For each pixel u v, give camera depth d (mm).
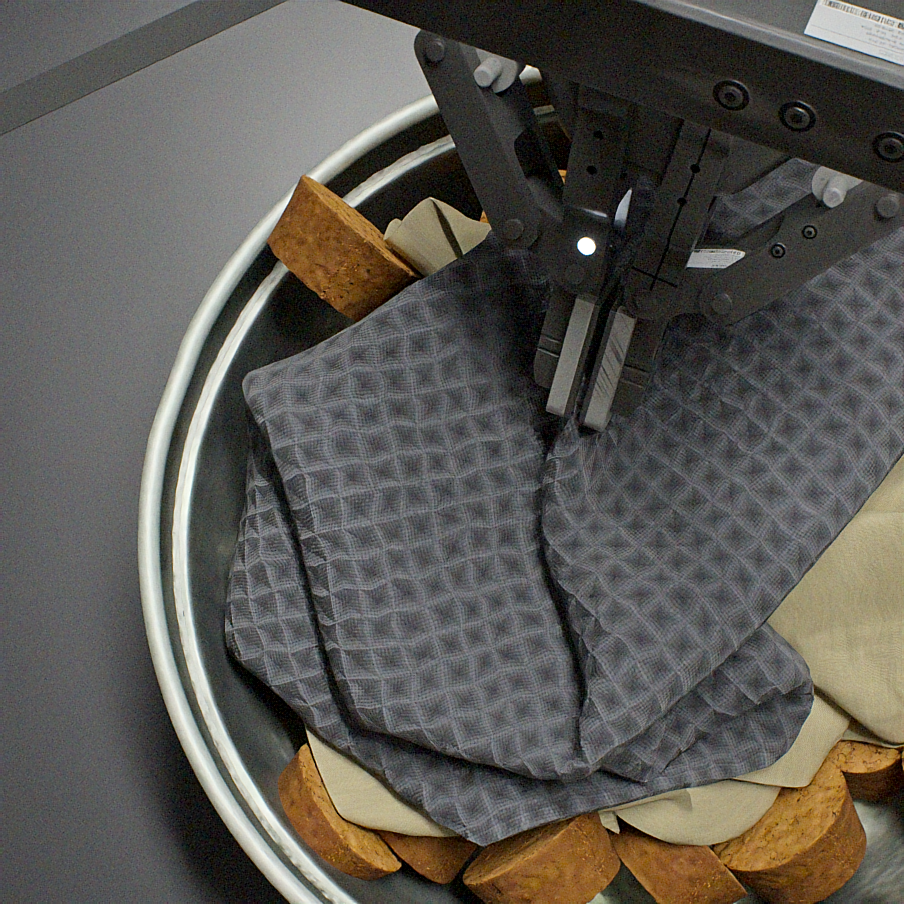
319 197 475
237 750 480
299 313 530
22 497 566
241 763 478
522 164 444
